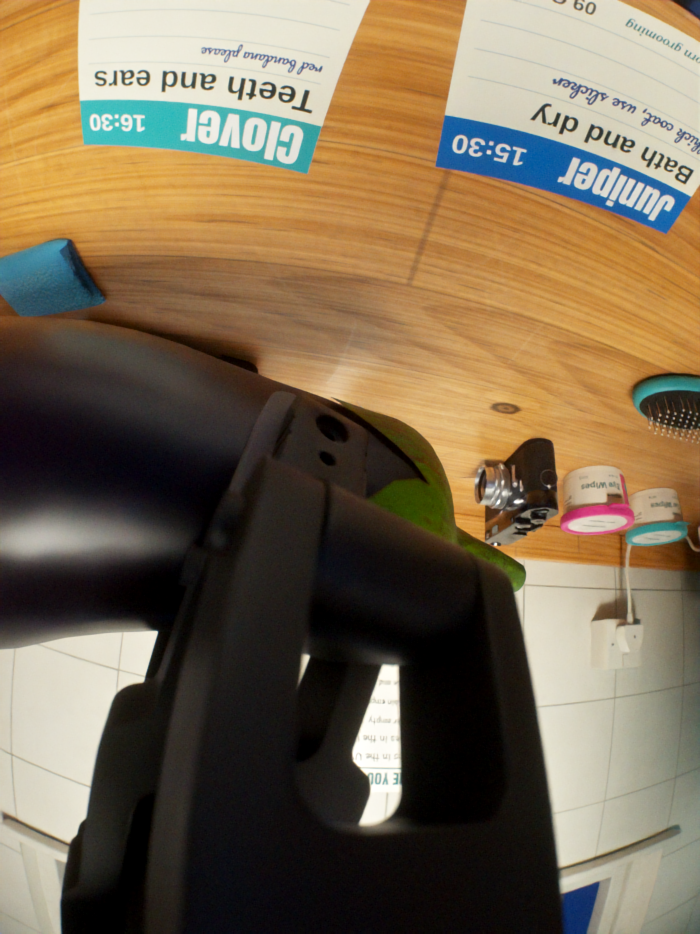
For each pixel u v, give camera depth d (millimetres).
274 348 275
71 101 82
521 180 142
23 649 401
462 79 100
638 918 436
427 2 70
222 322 247
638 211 142
